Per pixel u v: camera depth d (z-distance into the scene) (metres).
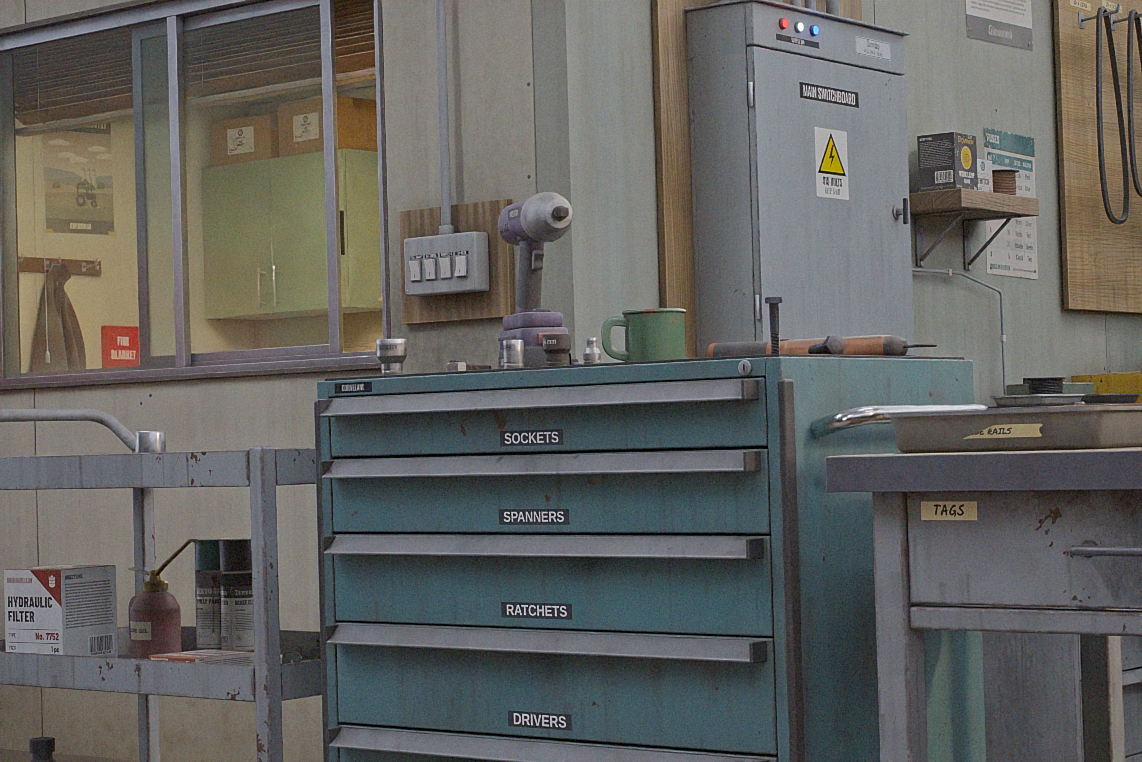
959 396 3.014
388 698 3.078
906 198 5.214
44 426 5.642
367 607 3.102
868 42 5.167
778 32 4.882
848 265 5.066
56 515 5.613
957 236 5.838
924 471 2.454
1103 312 6.473
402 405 3.033
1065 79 6.279
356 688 3.115
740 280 4.827
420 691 3.042
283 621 5.122
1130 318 6.607
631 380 2.824
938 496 2.488
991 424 2.501
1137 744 5.460
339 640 3.095
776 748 2.694
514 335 3.283
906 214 5.213
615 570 2.839
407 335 4.889
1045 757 5.267
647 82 4.831
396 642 3.031
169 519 5.357
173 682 3.316
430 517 3.031
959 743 2.980
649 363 2.817
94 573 3.688
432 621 3.028
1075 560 2.387
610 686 2.844
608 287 4.700
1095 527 2.373
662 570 2.794
